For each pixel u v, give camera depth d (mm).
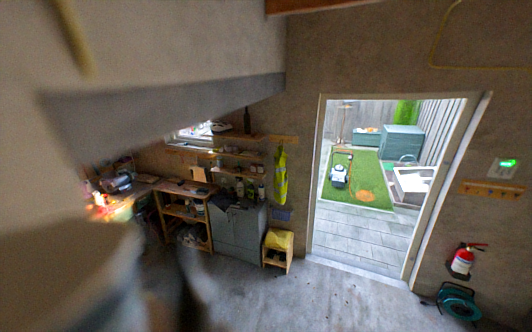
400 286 2571
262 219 2578
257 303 2381
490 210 1942
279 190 2354
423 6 1580
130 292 343
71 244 387
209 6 881
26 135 439
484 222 1994
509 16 1500
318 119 2198
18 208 445
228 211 2536
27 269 349
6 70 414
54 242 394
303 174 2385
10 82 418
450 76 1671
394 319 2269
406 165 5238
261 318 2252
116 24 561
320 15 1773
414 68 1712
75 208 524
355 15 1704
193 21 804
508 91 1622
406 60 1709
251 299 2419
